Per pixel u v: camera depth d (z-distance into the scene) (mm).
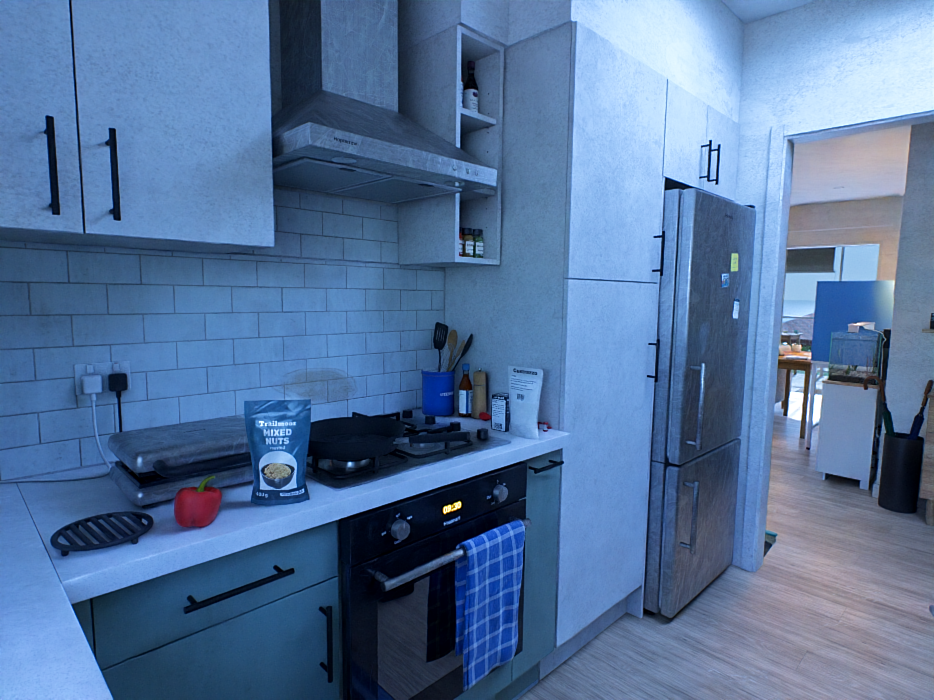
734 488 2606
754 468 2638
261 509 1090
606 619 2207
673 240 2098
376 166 1358
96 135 1026
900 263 3549
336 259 1768
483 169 1544
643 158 1972
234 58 1188
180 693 980
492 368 1967
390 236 1912
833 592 2506
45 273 1245
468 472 1410
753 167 2565
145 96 1076
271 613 1092
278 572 1068
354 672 1199
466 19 1666
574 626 1914
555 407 1778
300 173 1420
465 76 1923
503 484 1505
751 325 2618
